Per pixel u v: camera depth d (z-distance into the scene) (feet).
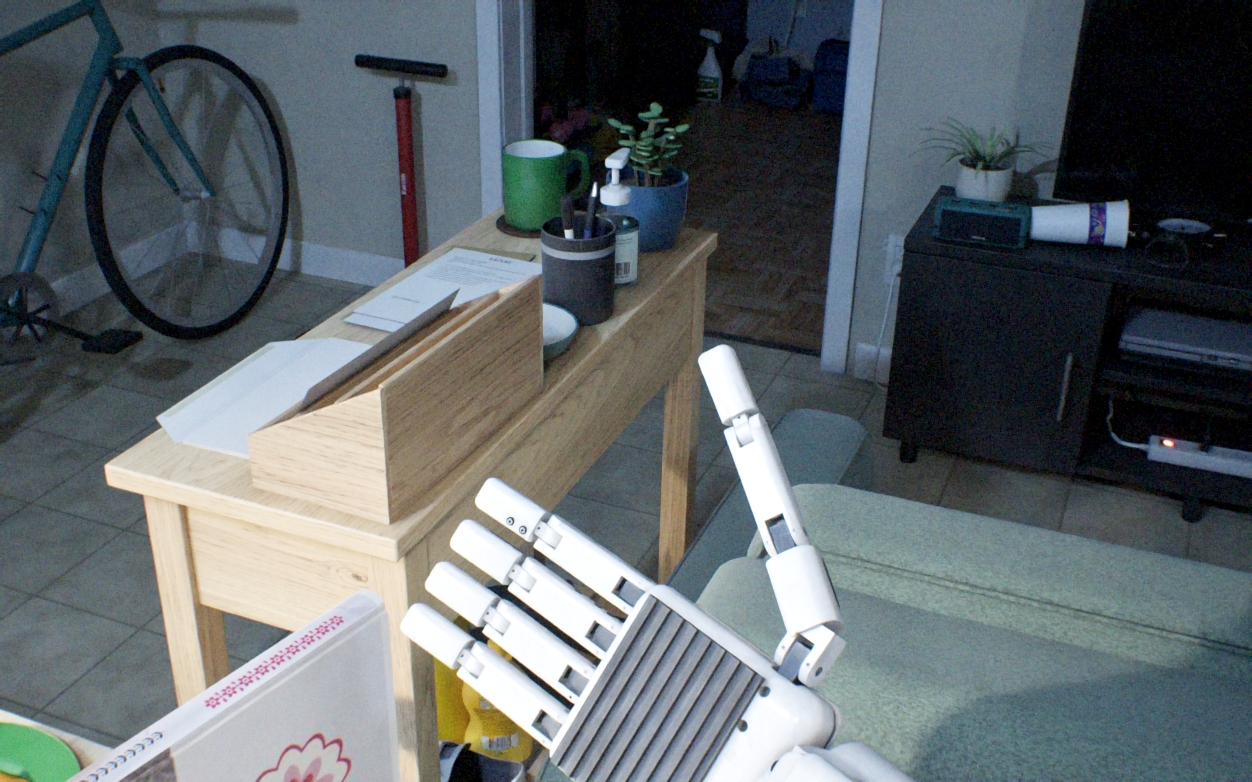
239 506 3.786
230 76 10.752
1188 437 9.058
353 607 2.580
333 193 11.688
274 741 2.454
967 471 9.191
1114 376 8.415
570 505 8.733
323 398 3.792
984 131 9.313
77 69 10.925
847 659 3.300
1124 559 3.435
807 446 5.436
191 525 4.036
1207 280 7.928
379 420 3.529
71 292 11.275
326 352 4.590
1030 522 8.634
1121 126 8.378
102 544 8.259
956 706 3.179
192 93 11.835
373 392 3.499
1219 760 3.006
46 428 9.532
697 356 5.841
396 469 3.643
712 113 16.925
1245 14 7.858
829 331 10.347
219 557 4.047
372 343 4.691
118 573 7.992
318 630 2.515
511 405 4.195
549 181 5.549
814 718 1.526
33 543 8.257
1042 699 3.176
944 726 3.178
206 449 4.024
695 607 1.670
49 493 8.769
